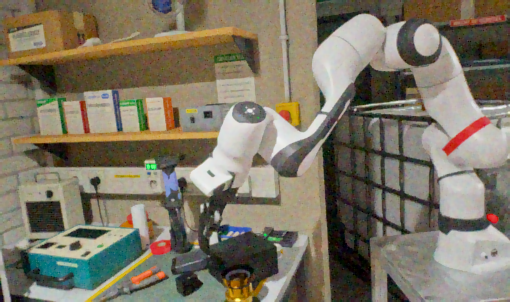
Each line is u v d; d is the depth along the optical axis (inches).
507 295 33.59
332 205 162.26
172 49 53.71
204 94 54.20
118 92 56.01
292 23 48.04
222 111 46.56
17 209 60.21
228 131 27.81
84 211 66.46
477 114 35.48
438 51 32.09
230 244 43.35
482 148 34.15
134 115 53.07
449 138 37.21
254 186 51.79
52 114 58.62
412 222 80.19
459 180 38.48
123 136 50.01
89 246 44.98
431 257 41.79
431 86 35.82
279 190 52.96
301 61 48.53
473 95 128.20
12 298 42.73
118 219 64.11
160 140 58.27
